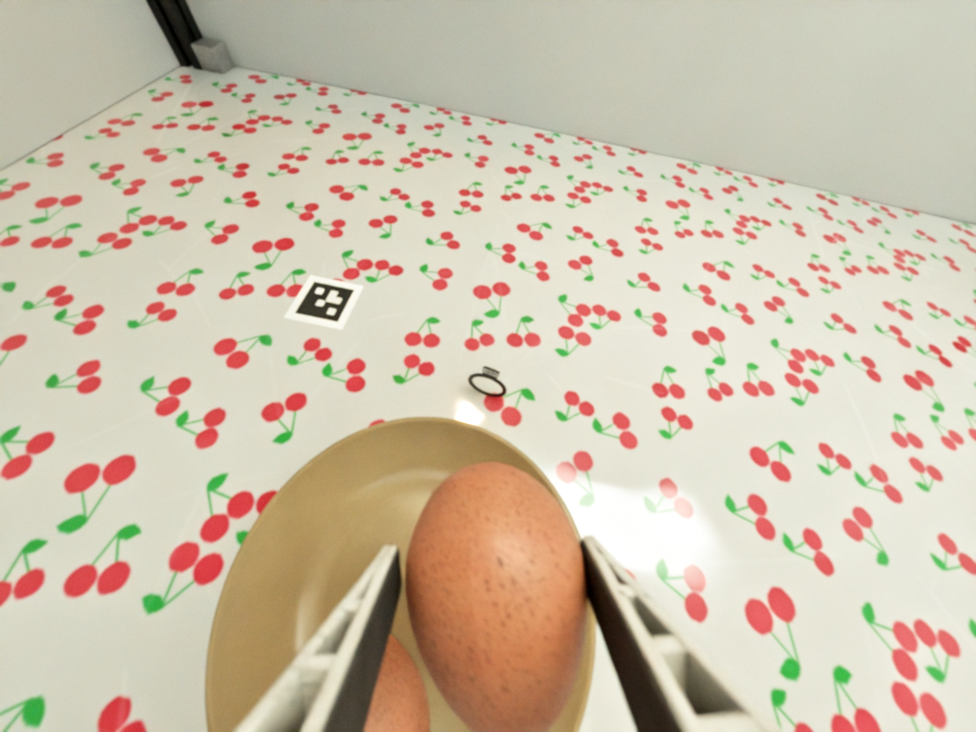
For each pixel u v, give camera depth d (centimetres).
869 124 51.3
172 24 52.7
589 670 19.0
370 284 37.1
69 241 35.6
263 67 59.3
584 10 46.4
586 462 29.4
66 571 21.7
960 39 42.3
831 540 28.3
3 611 20.3
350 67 57.1
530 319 37.1
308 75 59.2
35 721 18.2
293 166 46.5
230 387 29.3
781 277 46.0
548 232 45.2
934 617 26.0
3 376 27.6
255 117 51.9
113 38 47.8
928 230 57.5
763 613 24.9
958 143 51.2
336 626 7.8
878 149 53.8
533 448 29.6
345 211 42.9
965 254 54.9
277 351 31.6
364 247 39.9
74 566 21.9
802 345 39.7
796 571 26.7
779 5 42.8
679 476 29.7
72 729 18.2
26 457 24.8
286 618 20.5
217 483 25.4
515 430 30.2
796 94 49.9
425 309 36.2
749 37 45.8
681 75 50.5
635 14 45.9
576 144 58.7
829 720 22.1
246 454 26.6
